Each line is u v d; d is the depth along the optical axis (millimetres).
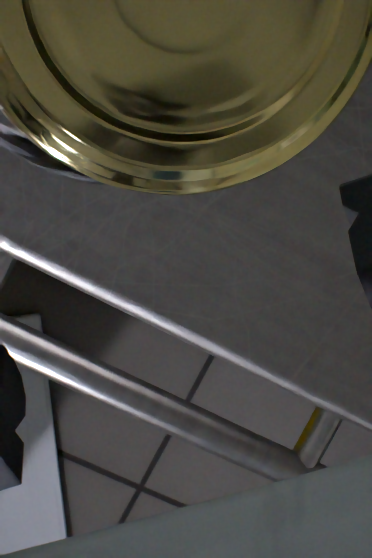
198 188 202
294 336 306
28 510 1193
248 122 201
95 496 1223
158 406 406
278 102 202
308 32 202
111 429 1214
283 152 205
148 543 111
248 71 200
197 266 296
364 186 147
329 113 206
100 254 289
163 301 295
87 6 191
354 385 314
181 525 112
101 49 193
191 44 197
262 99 202
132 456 1226
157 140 197
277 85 202
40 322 1161
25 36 188
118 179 198
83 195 285
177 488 1246
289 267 302
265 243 299
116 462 1222
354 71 205
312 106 203
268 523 108
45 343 392
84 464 1214
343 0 201
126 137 196
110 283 291
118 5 192
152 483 1238
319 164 299
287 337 306
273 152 204
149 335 1206
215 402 1239
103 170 197
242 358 304
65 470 1209
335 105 206
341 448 1289
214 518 111
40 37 190
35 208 282
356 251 140
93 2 191
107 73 194
